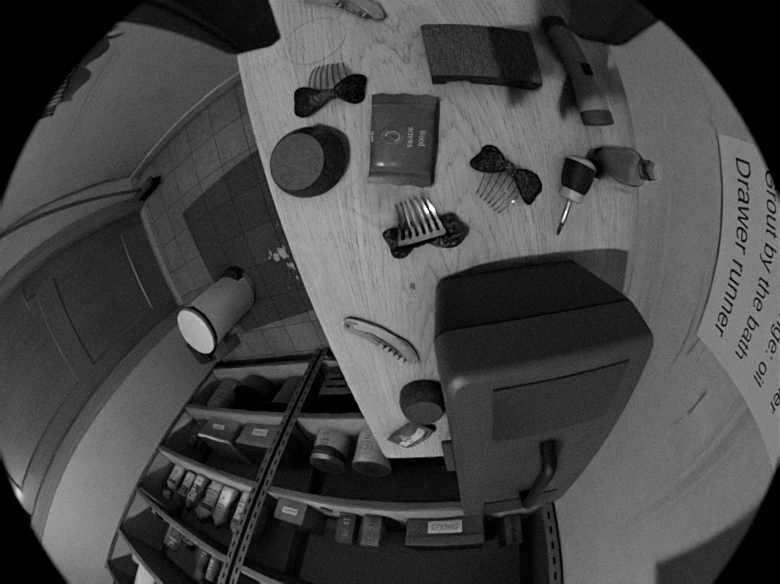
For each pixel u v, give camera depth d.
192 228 1.106
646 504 0.157
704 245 0.089
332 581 0.687
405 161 0.200
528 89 0.144
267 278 1.261
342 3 0.092
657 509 0.129
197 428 1.254
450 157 0.207
